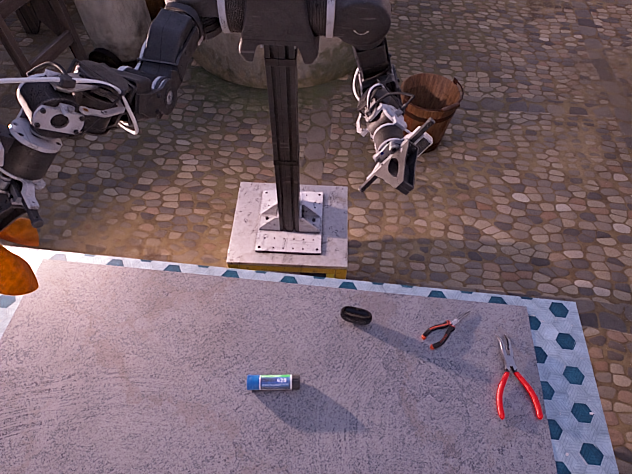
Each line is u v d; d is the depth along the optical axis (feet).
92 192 6.692
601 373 5.316
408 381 2.611
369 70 3.155
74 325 2.754
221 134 7.470
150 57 2.398
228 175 6.954
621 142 7.606
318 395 2.552
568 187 6.991
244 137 7.443
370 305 2.883
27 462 2.322
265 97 8.041
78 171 6.922
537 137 7.624
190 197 6.685
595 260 6.228
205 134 7.460
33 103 1.600
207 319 2.799
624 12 10.029
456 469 2.354
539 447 2.425
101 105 1.878
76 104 1.673
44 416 2.451
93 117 1.899
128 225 6.365
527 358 2.708
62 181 6.799
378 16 2.489
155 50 2.387
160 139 7.366
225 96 8.015
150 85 2.144
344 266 4.265
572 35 9.444
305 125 7.647
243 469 2.328
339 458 2.370
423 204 6.722
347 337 2.755
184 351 2.679
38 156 1.716
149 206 6.569
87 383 2.558
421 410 2.520
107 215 6.456
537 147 7.484
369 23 2.533
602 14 9.957
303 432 2.438
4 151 1.673
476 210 6.682
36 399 2.501
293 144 3.434
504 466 2.368
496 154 7.365
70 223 6.359
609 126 7.831
